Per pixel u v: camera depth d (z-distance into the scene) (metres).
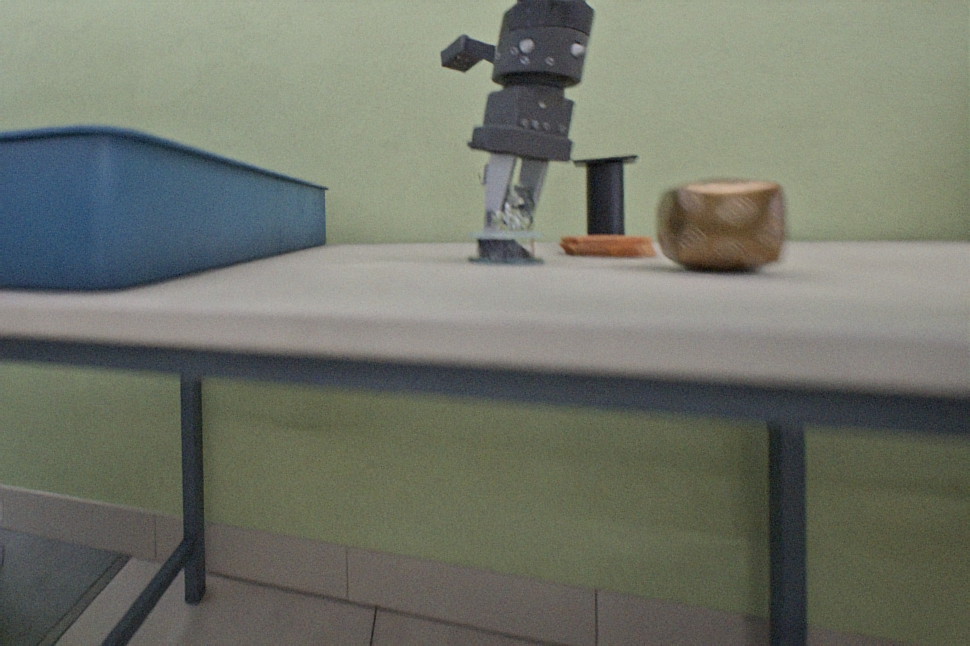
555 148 0.441
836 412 0.220
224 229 0.459
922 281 0.293
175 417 1.058
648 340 0.197
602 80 0.816
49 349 0.344
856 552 0.731
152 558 1.074
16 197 0.319
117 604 0.950
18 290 0.325
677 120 0.787
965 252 0.485
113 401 1.103
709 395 0.233
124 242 0.314
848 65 0.724
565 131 0.446
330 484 0.962
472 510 0.886
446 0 0.885
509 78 0.440
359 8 0.930
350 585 0.947
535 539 0.857
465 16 0.876
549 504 0.850
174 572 0.869
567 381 0.251
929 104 0.699
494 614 0.873
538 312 0.220
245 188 0.512
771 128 0.752
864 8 0.718
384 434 0.930
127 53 1.078
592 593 0.827
